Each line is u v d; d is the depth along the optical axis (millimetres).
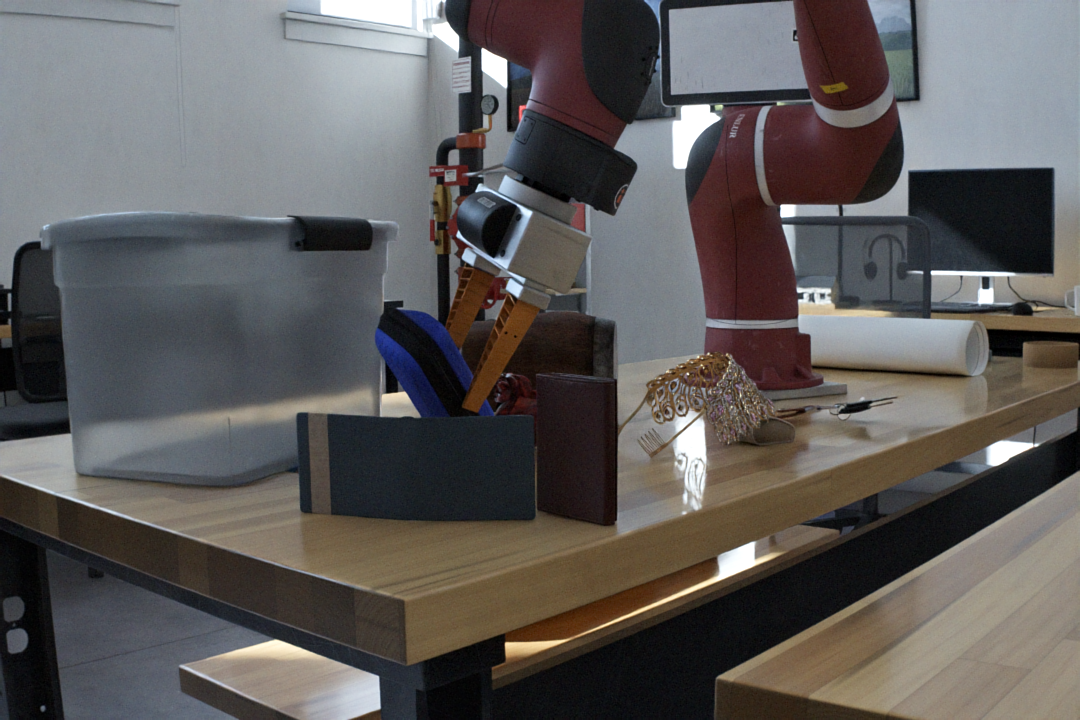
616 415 922
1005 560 765
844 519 3747
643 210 5560
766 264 1682
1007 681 541
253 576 828
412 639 729
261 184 5647
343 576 774
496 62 6095
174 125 5256
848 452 1217
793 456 1202
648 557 912
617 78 985
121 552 956
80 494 1030
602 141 1005
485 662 814
